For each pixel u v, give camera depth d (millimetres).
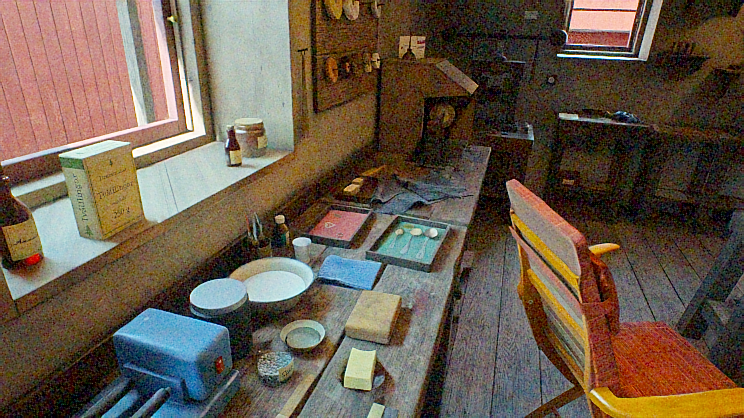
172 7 1393
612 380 1181
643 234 3600
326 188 1808
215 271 1155
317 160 1753
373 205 1702
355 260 1296
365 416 797
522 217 1364
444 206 1734
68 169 826
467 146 2610
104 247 850
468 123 2578
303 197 1608
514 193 1339
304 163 1642
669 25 3527
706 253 3320
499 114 4174
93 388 837
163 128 1453
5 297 674
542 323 1623
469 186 1960
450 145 2607
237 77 1482
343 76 1823
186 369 725
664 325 1689
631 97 3792
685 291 2821
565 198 4277
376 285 1203
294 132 1502
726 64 3508
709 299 2269
